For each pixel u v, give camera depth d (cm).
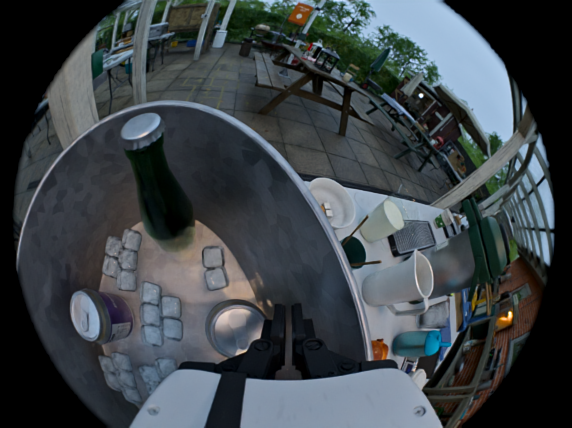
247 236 21.1
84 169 9.2
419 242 51.4
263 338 8.2
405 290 24.1
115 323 10.4
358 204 46.0
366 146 236.0
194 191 21.8
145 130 6.7
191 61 210.8
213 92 170.5
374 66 390.5
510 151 29.6
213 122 14.0
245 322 14.5
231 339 13.3
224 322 13.9
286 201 14.1
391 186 210.5
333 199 40.6
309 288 14.2
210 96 164.4
